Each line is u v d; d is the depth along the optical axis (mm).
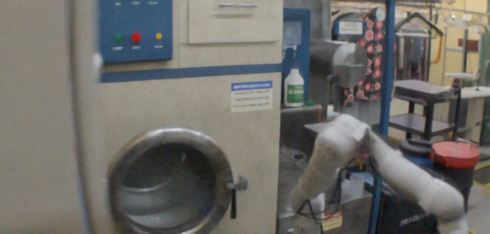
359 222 2346
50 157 288
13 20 258
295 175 2120
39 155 284
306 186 1189
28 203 286
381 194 2382
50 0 267
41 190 289
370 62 2763
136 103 1660
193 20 1672
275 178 2006
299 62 2119
